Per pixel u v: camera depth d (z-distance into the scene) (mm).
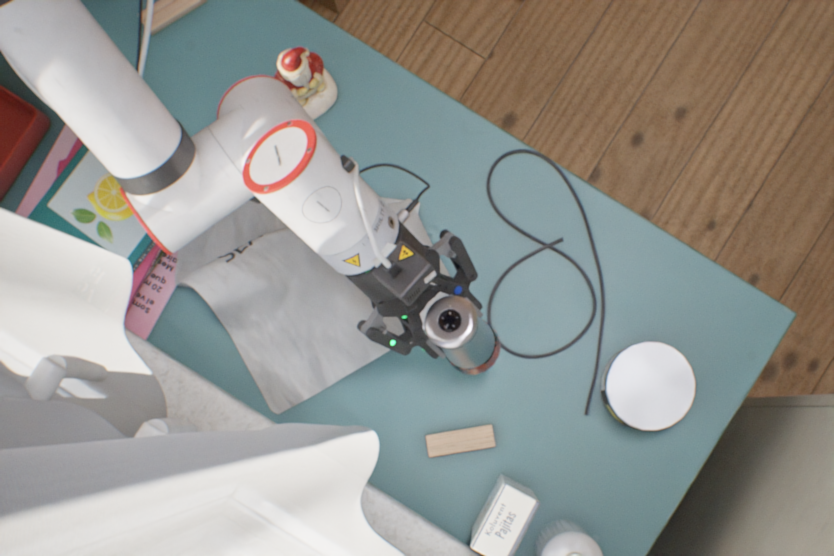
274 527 840
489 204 1541
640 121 2194
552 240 1538
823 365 2170
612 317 1533
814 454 1374
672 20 2204
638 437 1525
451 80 2198
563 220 1540
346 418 1526
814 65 2199
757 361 1530
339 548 1098
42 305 1129
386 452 1524
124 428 1054
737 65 2199
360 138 1546
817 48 2201
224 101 1307
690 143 2192
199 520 535
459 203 1541
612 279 1536
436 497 1521
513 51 2201
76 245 1166
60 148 1541
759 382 2168
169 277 1532
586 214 1540
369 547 1280
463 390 1528
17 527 313
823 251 2181
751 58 2200
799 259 2180
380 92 1549
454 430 1511
